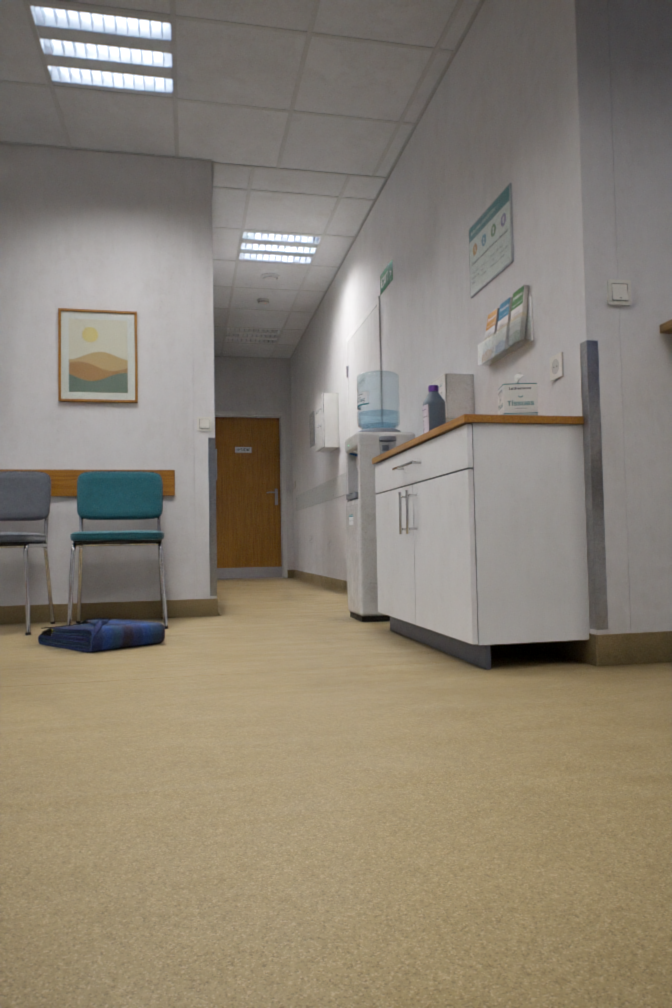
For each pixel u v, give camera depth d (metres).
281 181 4.621
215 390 8.834
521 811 1.084
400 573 3.024
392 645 2.864
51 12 3.195
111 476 4.013
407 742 1.471
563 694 1.896
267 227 5.286
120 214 4.234
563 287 2.484
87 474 3.986
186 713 1.766
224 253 5.739
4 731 1.626
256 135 4.097
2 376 4.060
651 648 2.336
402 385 4.353
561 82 2.483
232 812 1.104
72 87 3.635
